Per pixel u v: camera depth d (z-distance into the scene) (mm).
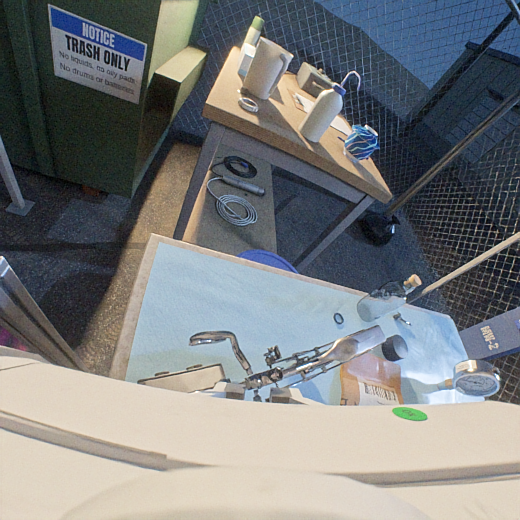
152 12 545
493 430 51
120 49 609
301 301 317
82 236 965
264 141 618
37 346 345
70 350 483
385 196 764
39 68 617
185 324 232
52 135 802
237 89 679
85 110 744
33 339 311
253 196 1396
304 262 1074
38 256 827
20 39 536
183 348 218
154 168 1401
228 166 1446
